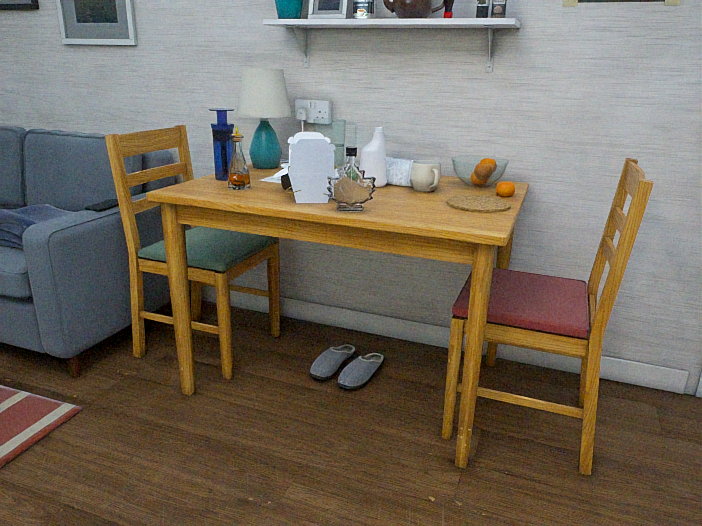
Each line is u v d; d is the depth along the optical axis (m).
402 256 2.296
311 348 2.313
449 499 1.522
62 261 1.857
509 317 1.563
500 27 1.856
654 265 1.957
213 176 1.973
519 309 1.597
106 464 1.620
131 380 2.048
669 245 1.920
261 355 2.247
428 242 1.467
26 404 1.872
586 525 1.447
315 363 2.094
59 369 2.108
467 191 1.838
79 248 1.913
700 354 1.996
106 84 2.560
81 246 1.920
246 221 1.653
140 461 1.636
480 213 1.562
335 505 1.491
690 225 1.877
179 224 1.759
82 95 2.630
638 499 1.540
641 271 1.979
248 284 2.629
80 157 2.358
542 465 1.663
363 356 2.163
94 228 1.966
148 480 1.563
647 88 1.797
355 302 2.448
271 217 1.618
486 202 1.654
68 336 1.933
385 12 2.015
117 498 1.496
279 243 2.494
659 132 1.824
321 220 1.509
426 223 1.448
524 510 1.491
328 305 2.504
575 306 1.636
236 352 2.266
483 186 1.923
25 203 2.586
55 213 2.186
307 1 2.105
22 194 2.566
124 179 1.967
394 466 1.642
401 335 2.400
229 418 1.844
